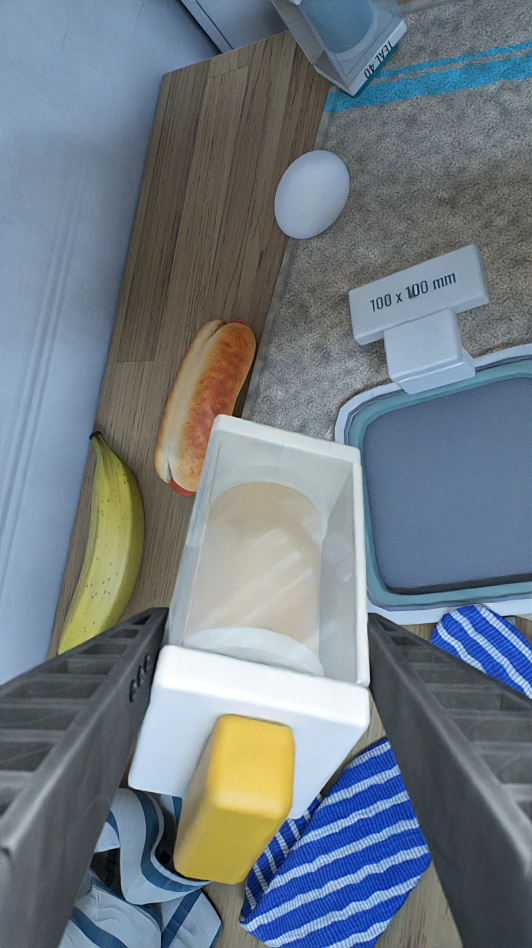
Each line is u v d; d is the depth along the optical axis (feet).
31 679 0.325
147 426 1.669
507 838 0.199
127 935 1.290
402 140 1.411
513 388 1.179
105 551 1.509
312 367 1.423
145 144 1.879
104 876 1.448
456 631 1.130
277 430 0.593
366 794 1.189
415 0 1.476
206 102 1.776
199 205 1.718
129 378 1.736
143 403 1.692
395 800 1.163
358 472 0.578
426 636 1.198
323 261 1.460
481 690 0.326
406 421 1.275
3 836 0.188
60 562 1.737
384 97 1.456
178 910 1.336
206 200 1.708
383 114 1.449
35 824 0.203
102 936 1.257
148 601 1.560
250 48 1.725
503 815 0.207
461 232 1.298
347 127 1.495
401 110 1.426
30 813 0.201
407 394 1.260
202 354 1.448
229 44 2.002
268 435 0.585
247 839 0.397
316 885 1.177
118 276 1.830
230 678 0.406
